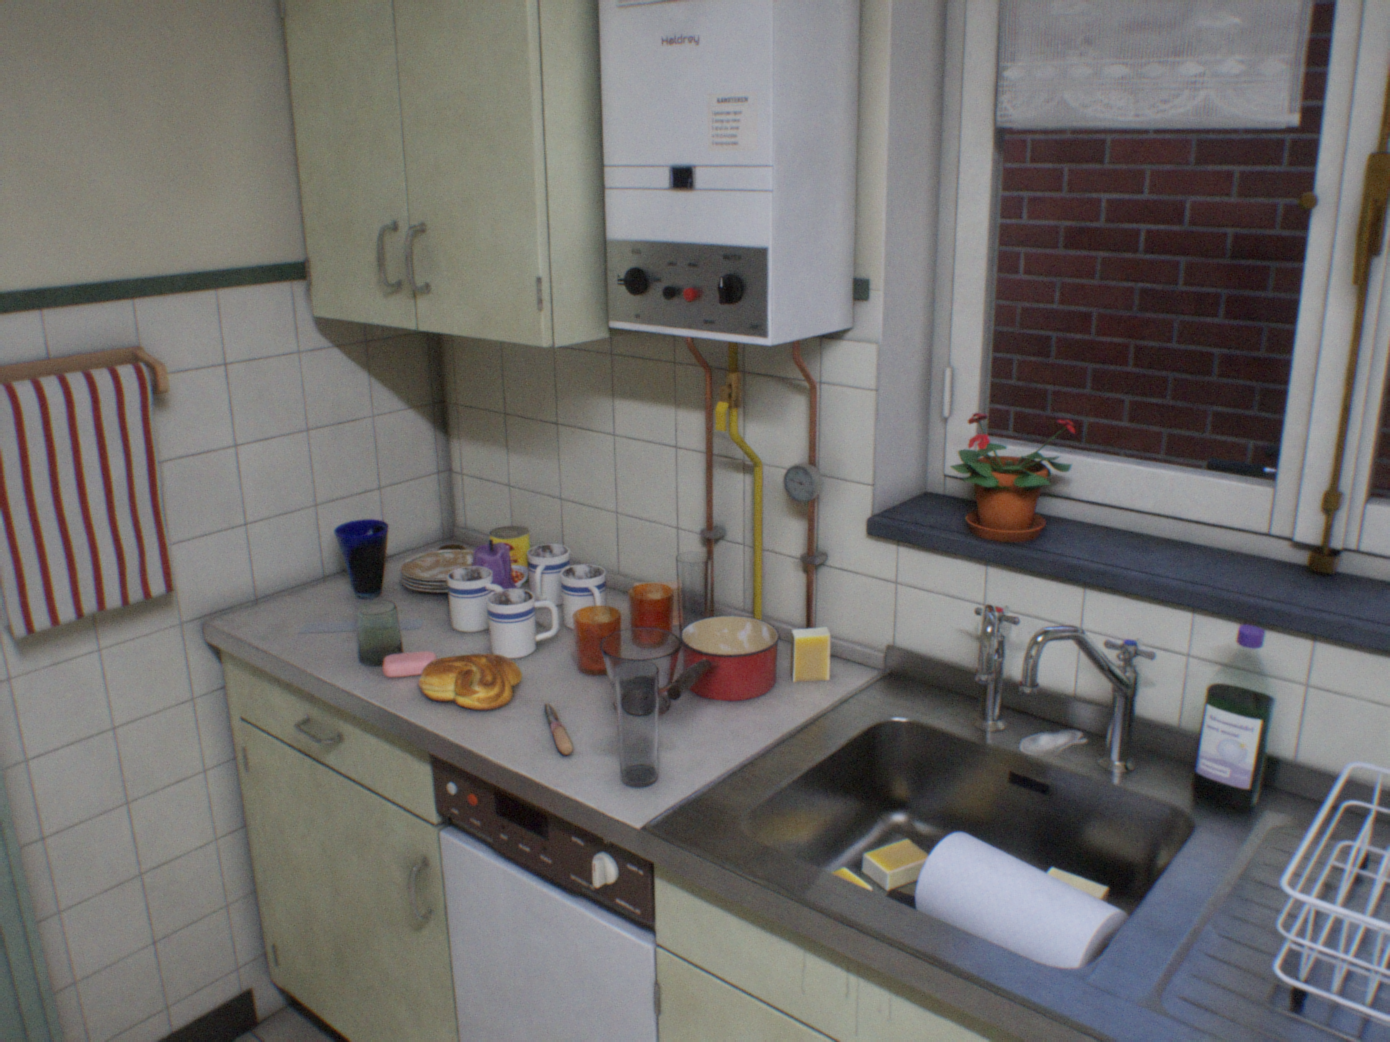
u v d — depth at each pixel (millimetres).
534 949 1715
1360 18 1394
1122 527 1756
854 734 1686
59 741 1971
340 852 2035
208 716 2183
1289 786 1507
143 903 2145
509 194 1726
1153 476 1697
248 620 2119
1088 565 1612
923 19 1693
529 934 1714
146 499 1922
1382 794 1434
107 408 1840
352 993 2141
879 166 1696
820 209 1665
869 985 1302
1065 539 1717
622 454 2164
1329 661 1447
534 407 2289
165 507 2045
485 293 1812
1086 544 1694
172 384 2015
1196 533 1686
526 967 1741
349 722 1906
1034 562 1660
